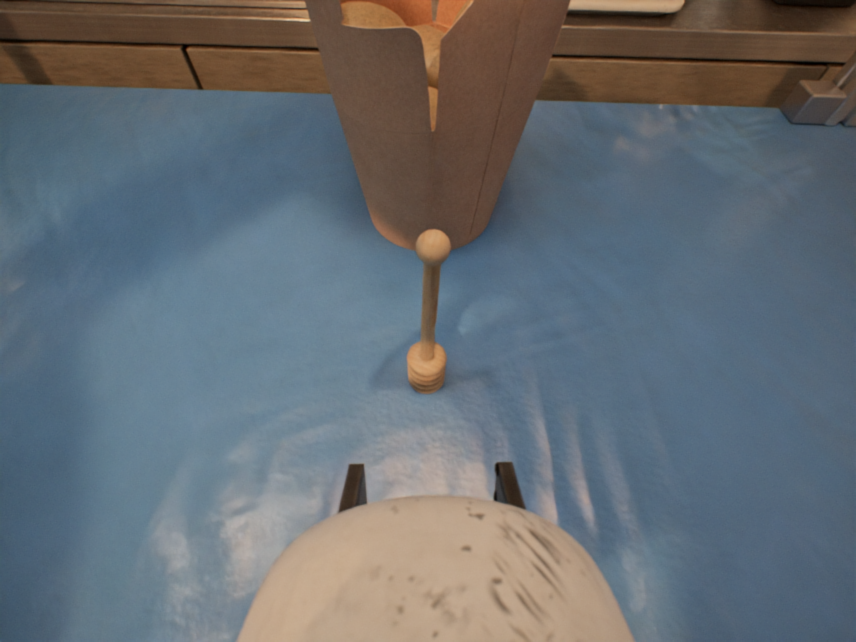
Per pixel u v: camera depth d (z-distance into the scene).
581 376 0.235
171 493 0.197
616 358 0.242
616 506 0.198
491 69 0.180
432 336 0.191
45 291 0.262
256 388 0.228
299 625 0.064
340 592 0.067
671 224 0.306
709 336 0.252
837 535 0.192
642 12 0.547
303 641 0.061
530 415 0.222
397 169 0.223
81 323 0.249
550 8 0.177
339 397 0.226
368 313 0.257
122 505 0.194
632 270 0.280
